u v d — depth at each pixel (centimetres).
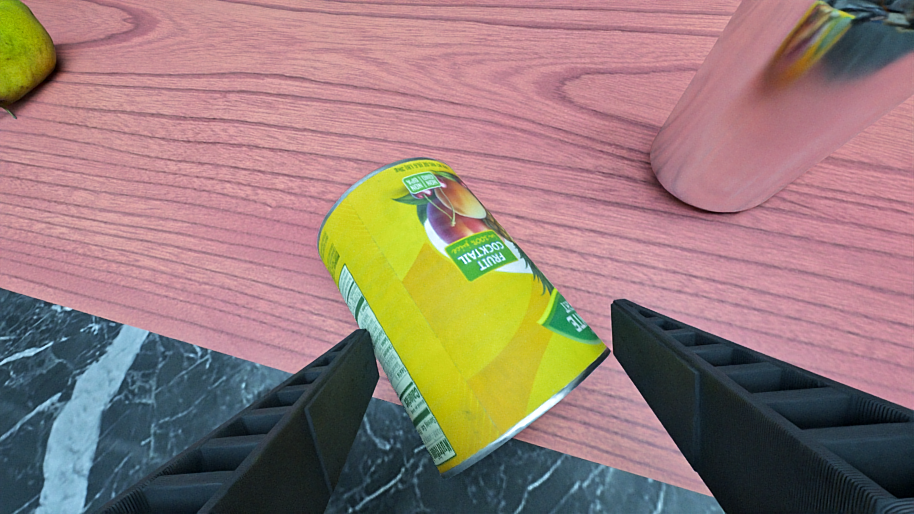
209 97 27.4
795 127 12.7
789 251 17.7
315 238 21.1
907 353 15.3
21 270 22.6
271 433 6.8
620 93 23.0
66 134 27.5
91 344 20.2
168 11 33.1
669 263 18.1
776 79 12.0
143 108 27.8
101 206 24.1
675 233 18.7
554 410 16.0
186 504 5.9
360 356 11.1
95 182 25.1
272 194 22.8
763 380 6.5
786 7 10.8
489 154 22.2
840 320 16.2
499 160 21.9
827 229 17.9
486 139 22.7
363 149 23.5
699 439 7.2
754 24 12.0
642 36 24.9
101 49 31.8
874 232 17.6
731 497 6.4
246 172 23.8
